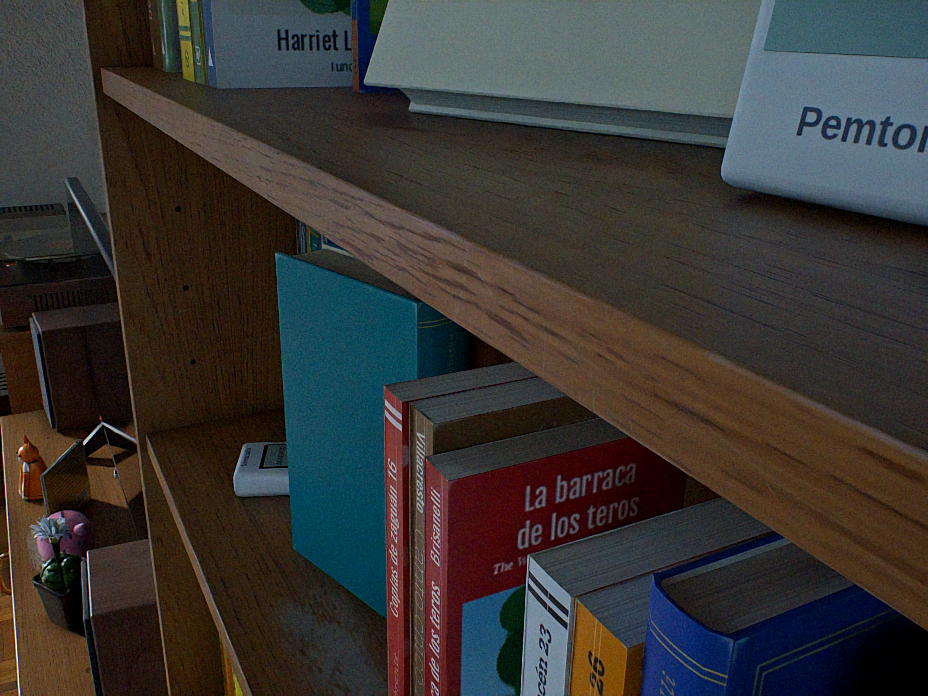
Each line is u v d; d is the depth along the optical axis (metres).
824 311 0.124
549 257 0.149
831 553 0.095
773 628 0.199
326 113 0.359
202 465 0.674
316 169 0.231
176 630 0.799
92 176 3.033
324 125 0.320
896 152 0.168
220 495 0.633
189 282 0.702
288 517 0.607
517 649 0.344
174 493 0.634
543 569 0.255
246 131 0.299
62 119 2.933
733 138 0.198
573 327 0.133
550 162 0.247
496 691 0.347
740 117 0.197
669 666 0.209
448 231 0.167
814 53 0.182
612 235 0.165
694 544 0.268
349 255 0.505
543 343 0.142
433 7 0.329
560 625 0.250
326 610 0.513
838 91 0.177
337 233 0.223
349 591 0.530
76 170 3.003
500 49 0.305
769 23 0.190
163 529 0.761
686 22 0.263
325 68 0.488
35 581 1.299
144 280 0.685
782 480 0.100
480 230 0.167
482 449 0.325
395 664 0.387
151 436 0.719
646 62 0.269
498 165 0.241
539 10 0.298
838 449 0.092
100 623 0.971
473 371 0.364
